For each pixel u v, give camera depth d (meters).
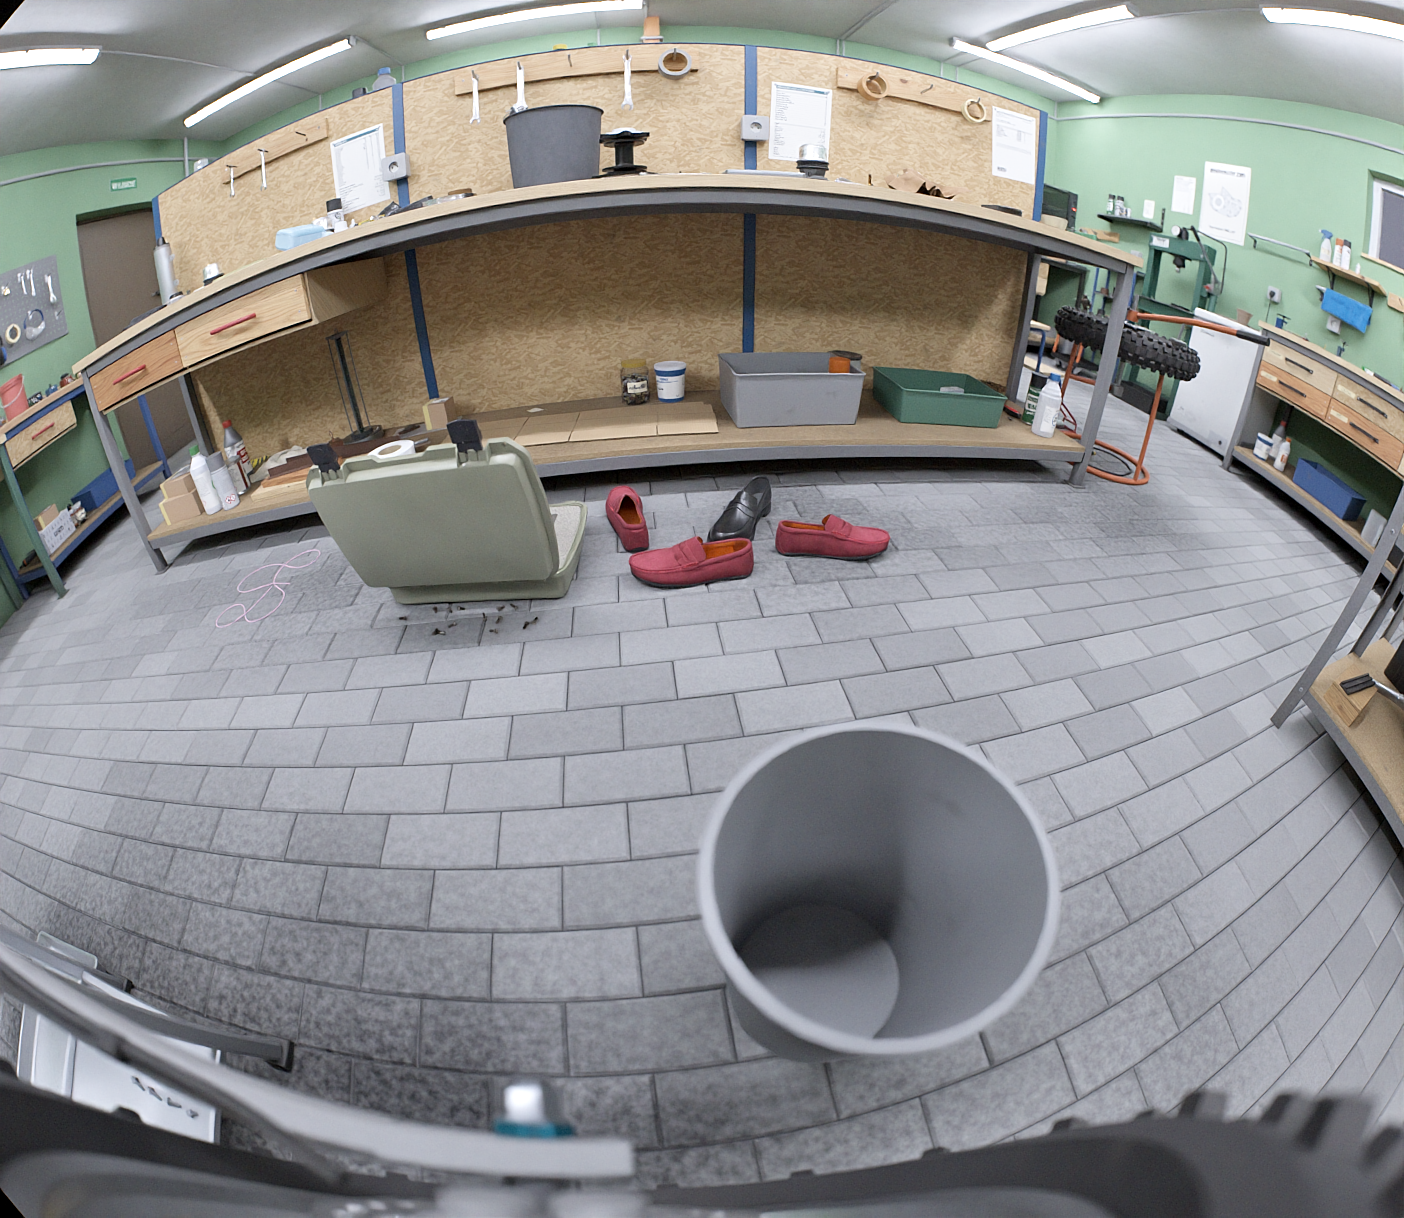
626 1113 0.433
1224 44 0.822
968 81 2.821
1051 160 3.260
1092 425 1.558
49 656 0.931
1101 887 0.619
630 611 1.143
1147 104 2.002
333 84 2.088
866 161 1.433
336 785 0.764
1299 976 0.385
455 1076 0.442
